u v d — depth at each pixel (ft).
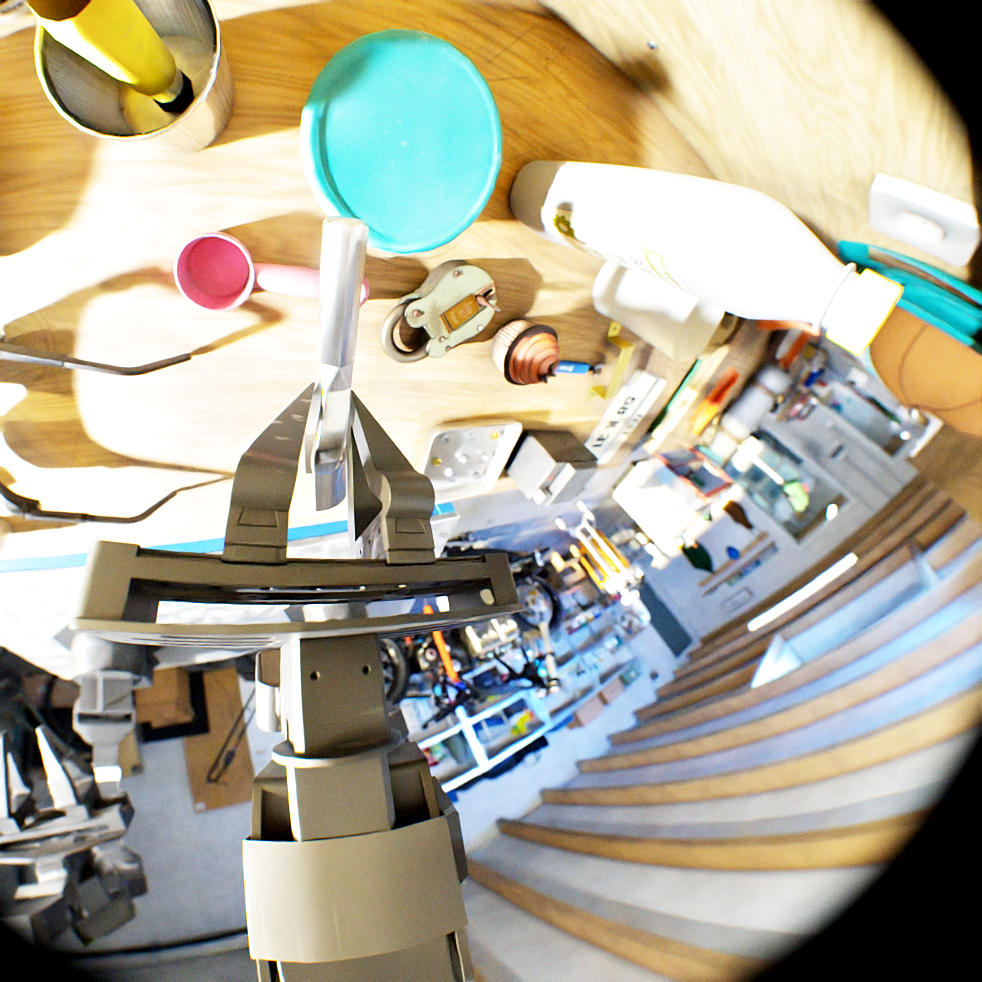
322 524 1.714
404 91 0.360
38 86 0.240
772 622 9.115
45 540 0.793
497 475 1.456
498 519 8.824
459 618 0.316
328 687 0.265
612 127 0.645
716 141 0.621
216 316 0.654
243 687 9.064
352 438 0.509
